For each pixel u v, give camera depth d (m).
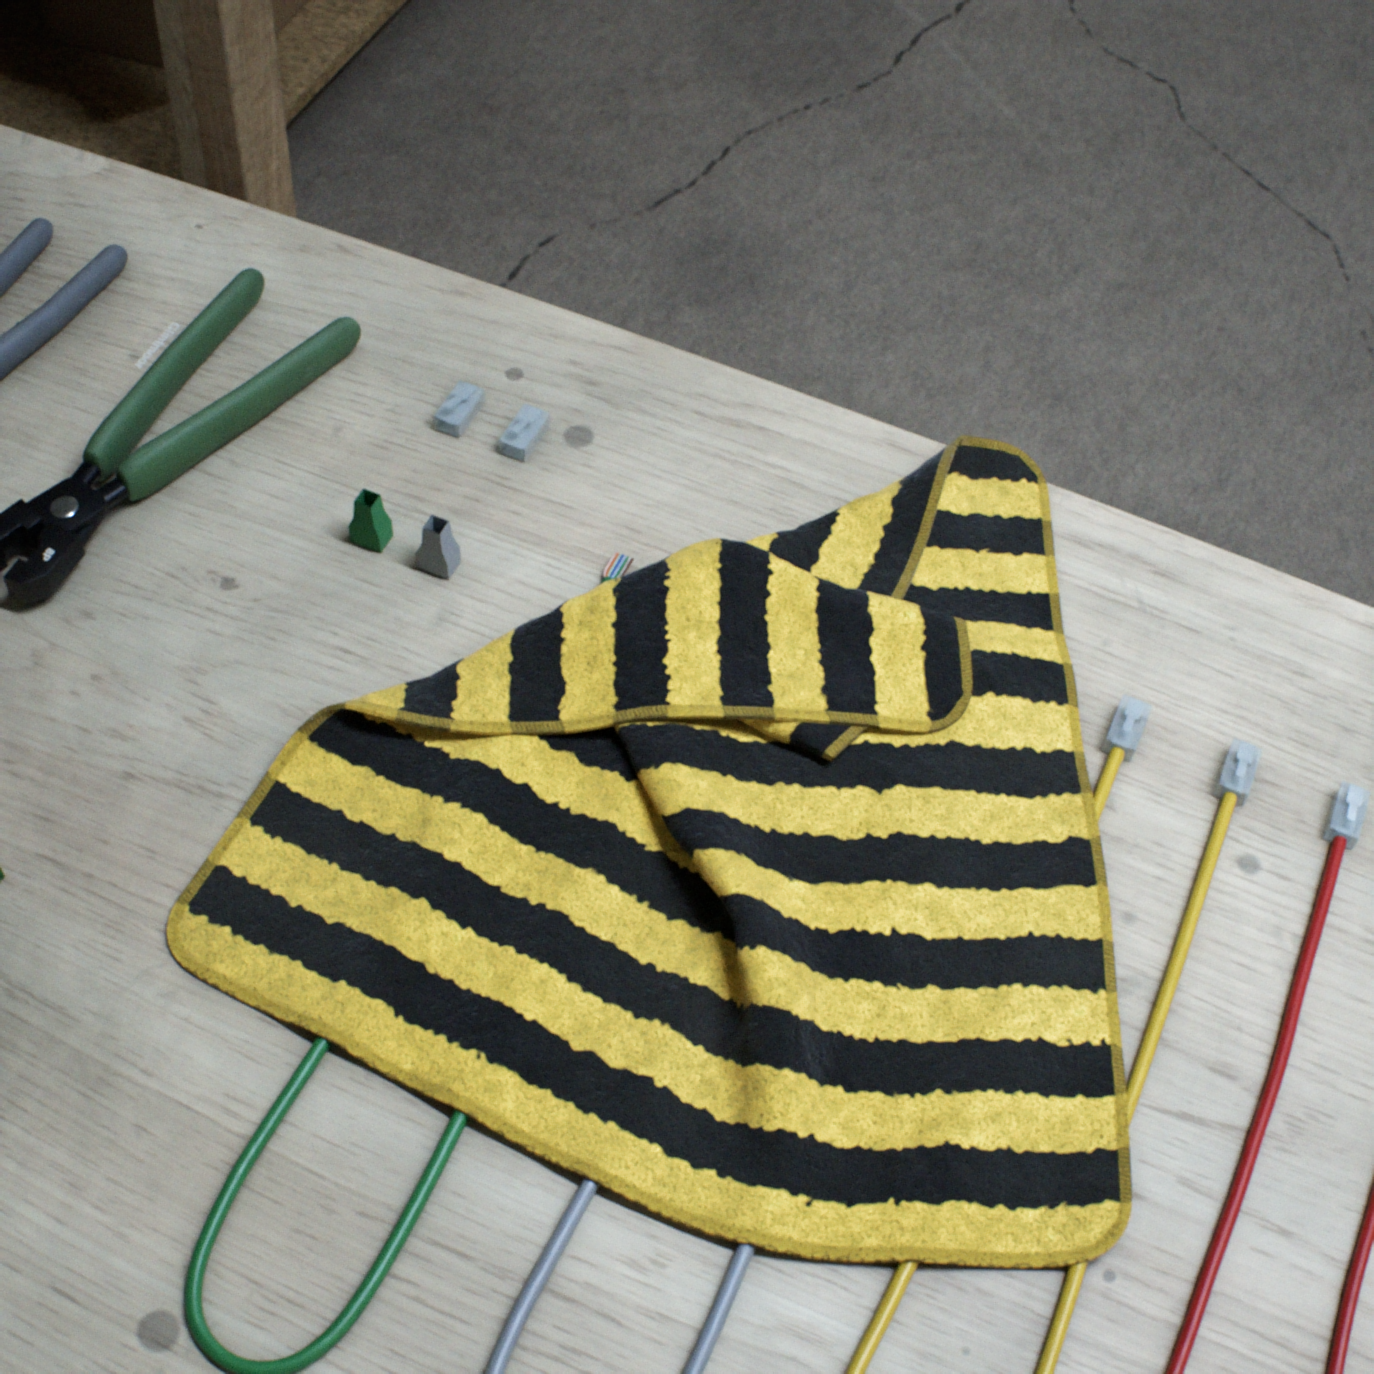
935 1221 0.578
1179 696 0.709
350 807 0.661
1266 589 0.741
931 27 2.185
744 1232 0.574
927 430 1.798
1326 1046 0.626
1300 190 2.050
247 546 0.729
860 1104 0.606
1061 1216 0.584
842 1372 0.557
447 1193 0.584
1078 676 0.712
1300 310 1.931
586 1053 0.611
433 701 0.679
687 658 0.682
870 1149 0.597
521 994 0.617
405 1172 0.587
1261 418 1.834
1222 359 1.880
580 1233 0.579
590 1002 0.622
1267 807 0.681
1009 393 1.833
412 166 1.990
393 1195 0.583
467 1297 0.565
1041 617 0.724
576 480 0.756
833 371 1.838
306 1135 0.593
